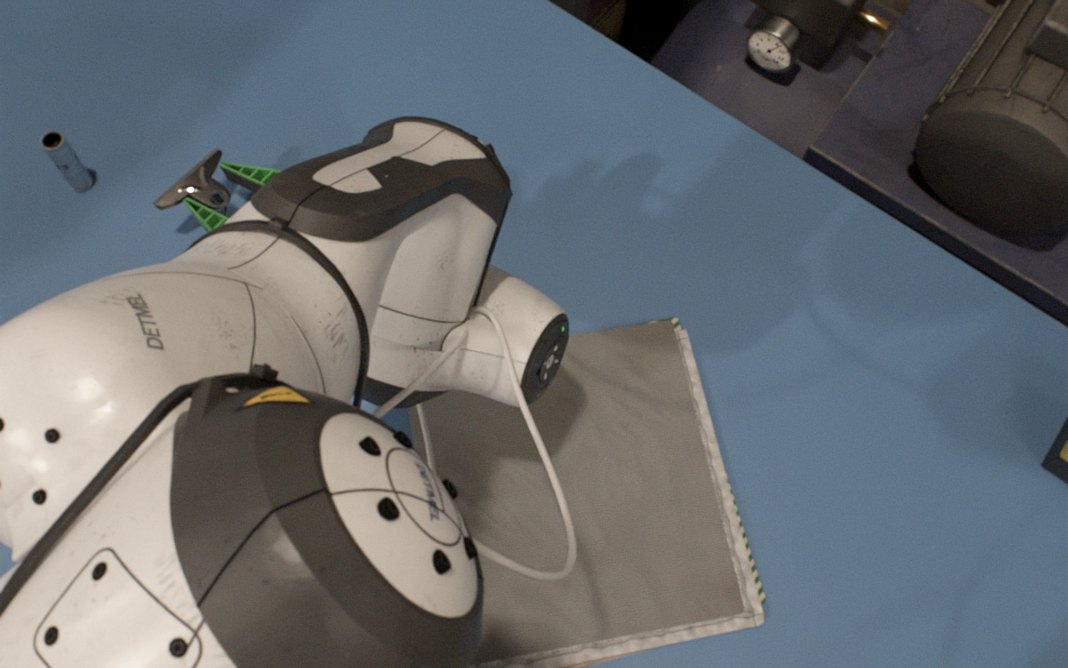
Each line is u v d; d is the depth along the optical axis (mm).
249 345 397
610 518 869
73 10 1037
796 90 1289
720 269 967
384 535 278
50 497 336
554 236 971
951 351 948
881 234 989
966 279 976
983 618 861
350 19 1049
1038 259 1178
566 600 843
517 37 1051
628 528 867
